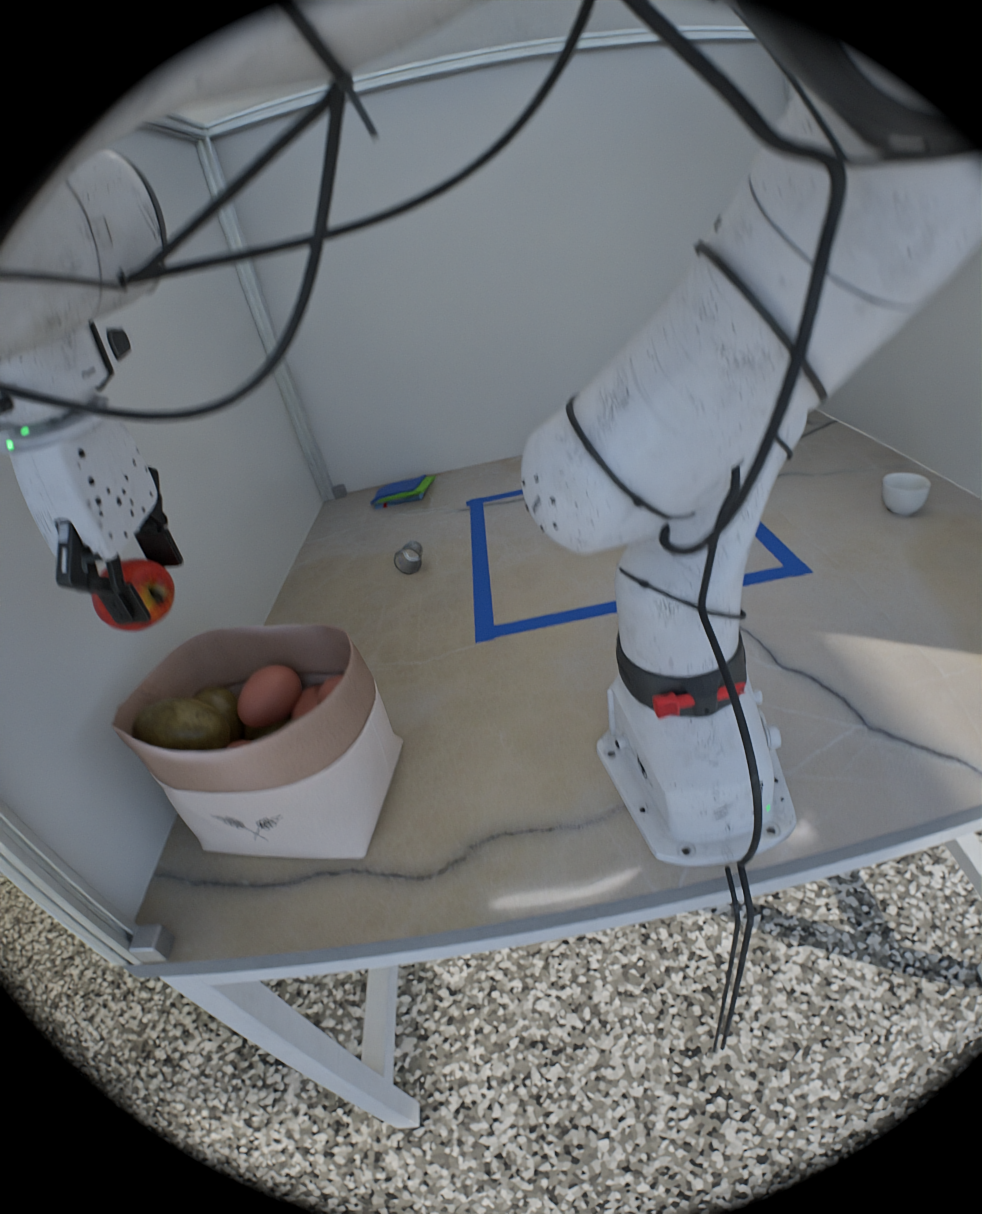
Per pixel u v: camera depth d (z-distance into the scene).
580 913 0.483
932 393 0.944
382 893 0.520
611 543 0.381
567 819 0.553
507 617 0.859
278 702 0.584
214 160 1.003
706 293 0.280
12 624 0.465
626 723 0.551
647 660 0.497
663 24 0.136
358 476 1.439
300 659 0.634
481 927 0.481
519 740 0.650
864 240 0.210
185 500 0.805
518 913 0.482
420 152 1.066
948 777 0.500
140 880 0.554
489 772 0.619
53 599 0.522
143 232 0.268
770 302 0.253
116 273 0.265
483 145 1.071
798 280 0.238
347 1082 0.756
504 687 0.729
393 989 1.032
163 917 0.529
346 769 0.516
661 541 0.360
